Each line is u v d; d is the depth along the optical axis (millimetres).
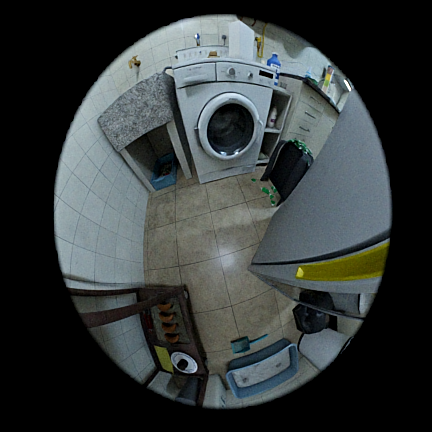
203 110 390
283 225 392
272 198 833
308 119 484
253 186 892
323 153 201
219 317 470
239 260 634
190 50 166
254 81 289
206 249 672
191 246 682
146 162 749
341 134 95
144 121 360
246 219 758
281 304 471
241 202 822
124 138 358
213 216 777
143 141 674
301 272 145
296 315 381
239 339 376
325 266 89
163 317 339
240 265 619
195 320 456
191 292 544
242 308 492
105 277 225
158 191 916
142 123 362
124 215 512
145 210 813
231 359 303
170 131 521
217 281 579
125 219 518
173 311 387
